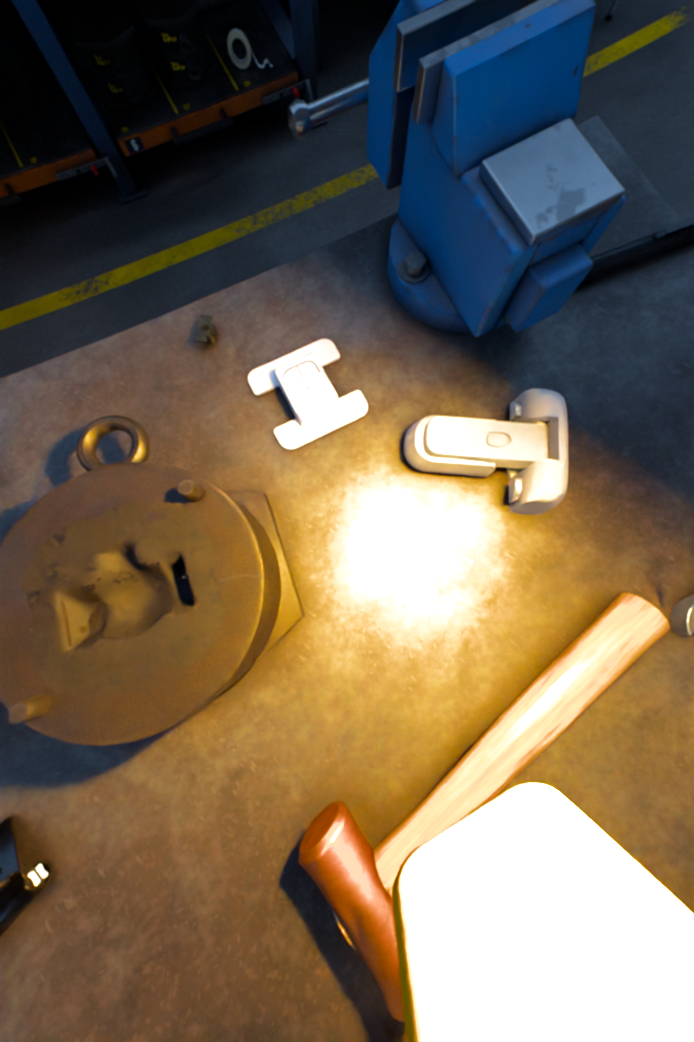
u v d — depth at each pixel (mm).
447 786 246
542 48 234
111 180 1485
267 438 323
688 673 283
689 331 344
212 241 1432
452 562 300
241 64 1372
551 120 258
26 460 318
